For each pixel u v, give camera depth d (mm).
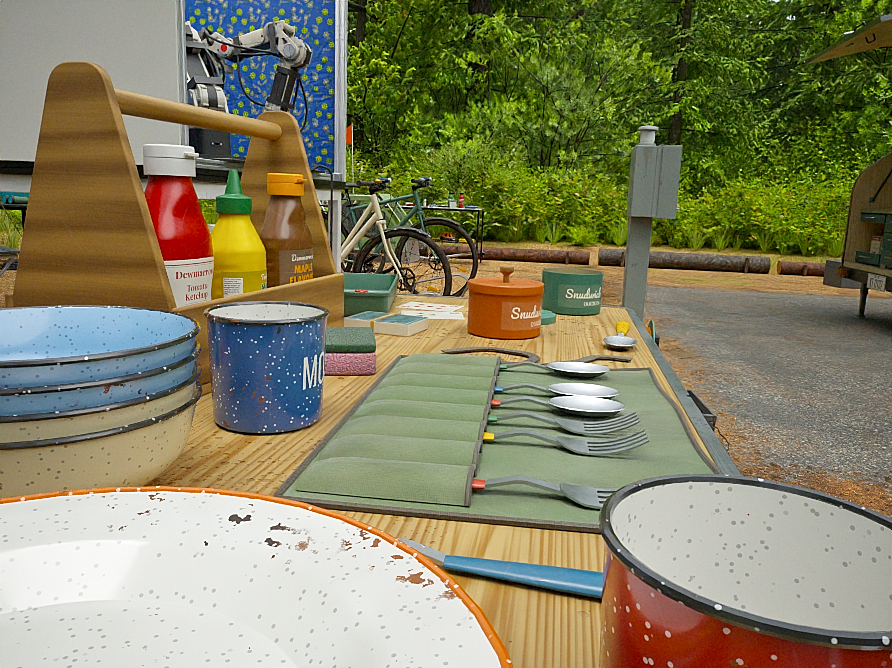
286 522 261
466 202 10819
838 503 209
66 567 242
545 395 598
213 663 208
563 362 686
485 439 474
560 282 1046
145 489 278
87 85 524
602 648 193
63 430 307
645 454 469
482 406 521
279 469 427
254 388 476
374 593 219
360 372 654
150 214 562
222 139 1613
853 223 5943
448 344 811
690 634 157
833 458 2526
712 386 3480
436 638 197
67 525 254
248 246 658
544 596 301
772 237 10672
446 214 11244
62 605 233
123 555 247
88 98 526
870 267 5493
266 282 685
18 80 1348
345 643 205
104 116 525
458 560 316
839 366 4040
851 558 206
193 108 650
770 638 147
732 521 225
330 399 577
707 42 13569
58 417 302
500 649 189
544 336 880
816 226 9945
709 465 445
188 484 401
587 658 261
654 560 224
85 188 540
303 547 246
